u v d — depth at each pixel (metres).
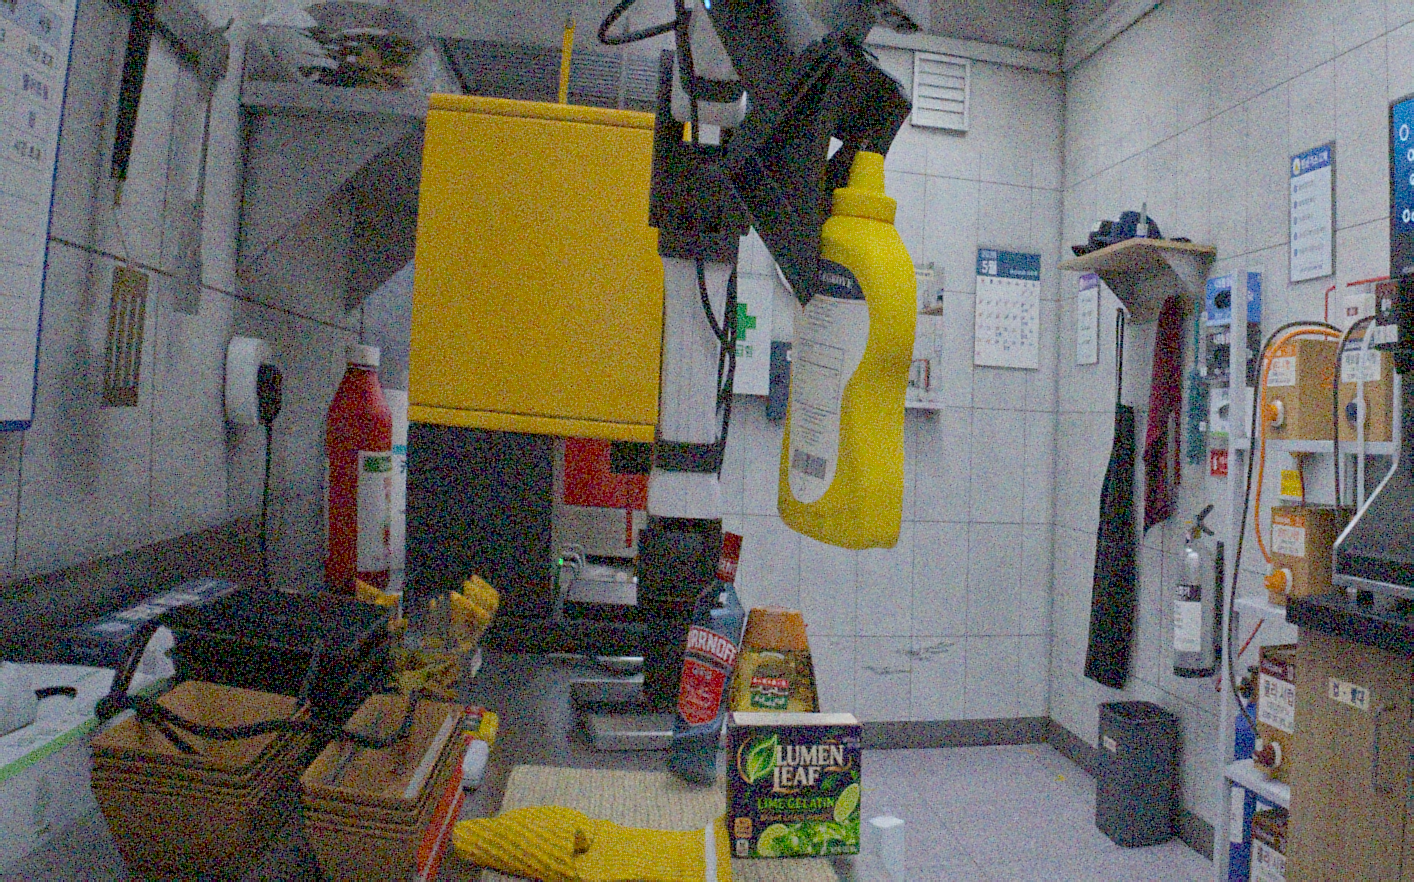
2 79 0.559
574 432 1.198
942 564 4.869
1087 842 3.710
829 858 0.697
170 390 0.909
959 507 4.913
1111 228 4.244
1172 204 4.117
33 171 0.600
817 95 0.679
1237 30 3.718
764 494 4.622
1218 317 3.603
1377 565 1.922
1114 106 4.664
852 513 0.656
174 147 0.893
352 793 0.491
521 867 0.572
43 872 0.431
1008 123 5.112
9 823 0.432
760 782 0.673
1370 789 1.784
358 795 0.492
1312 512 2.576
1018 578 4.985
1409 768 1.643
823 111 0.666
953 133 5.018
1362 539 2.049
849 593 4.718
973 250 5.015
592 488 1.938
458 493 1.145
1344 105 3.116
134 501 0.817
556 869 0.571
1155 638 4.042
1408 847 1.673
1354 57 3.076
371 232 1.685
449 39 1.867
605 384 1.214
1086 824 3.895
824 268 0.682
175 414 0.923
